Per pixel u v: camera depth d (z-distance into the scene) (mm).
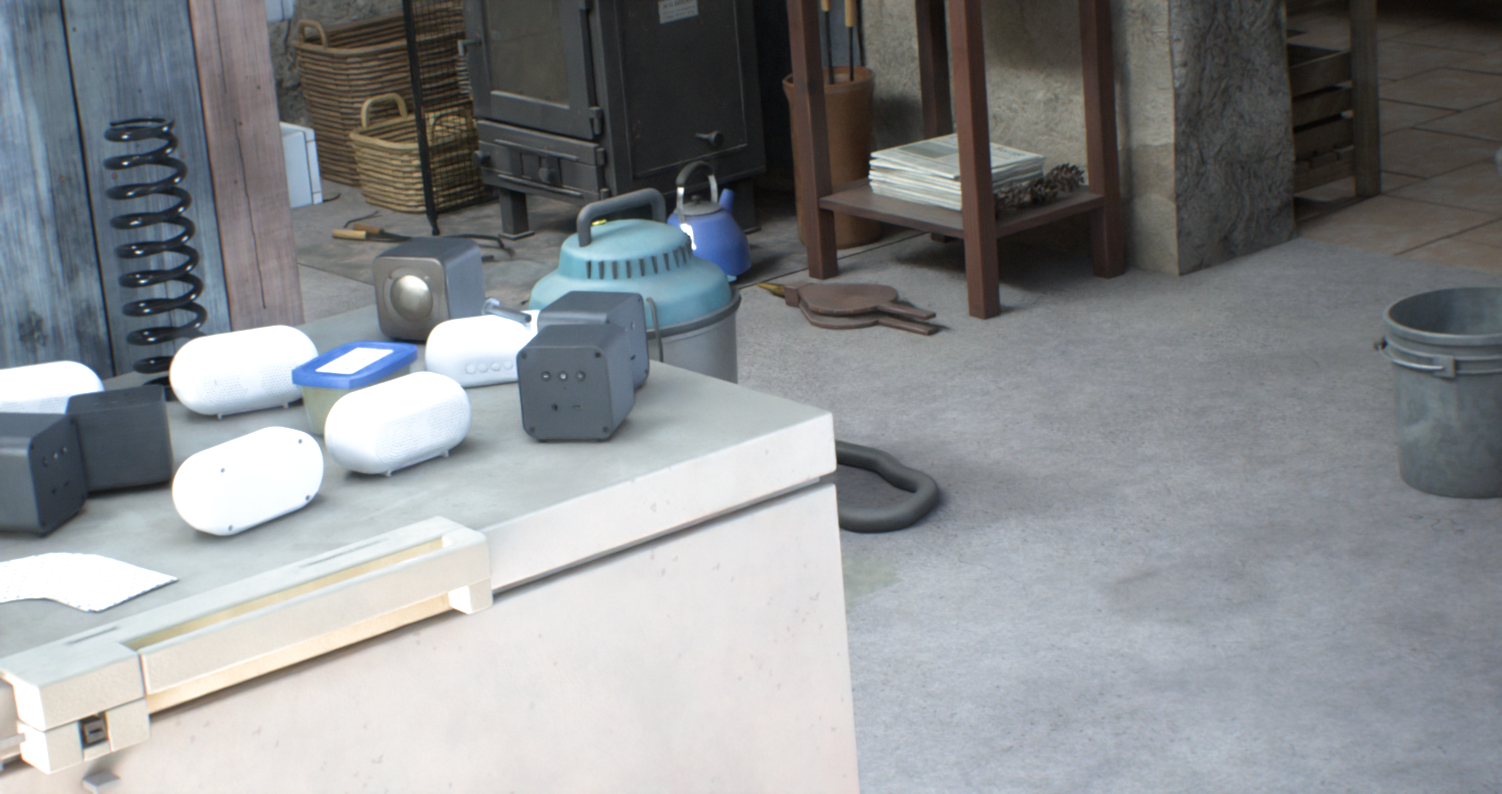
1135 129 6696
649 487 3103
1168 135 6640
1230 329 6347
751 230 7312
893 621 5078
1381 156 7486
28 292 3571
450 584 2927
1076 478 5622
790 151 7558
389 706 2972
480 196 7753
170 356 3501
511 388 3387
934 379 6212
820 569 3258
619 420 3200
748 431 3187
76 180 3582
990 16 6949
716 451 3147
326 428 3142
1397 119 7801
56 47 3539
